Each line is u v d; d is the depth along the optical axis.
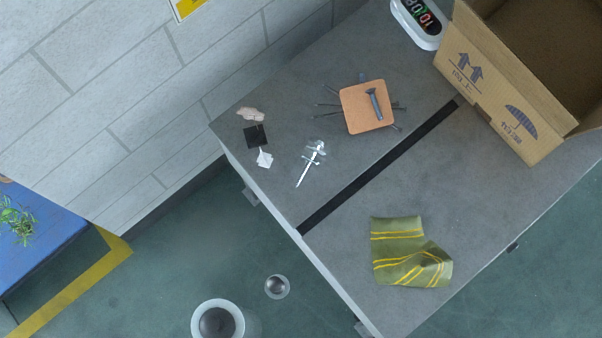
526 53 1.432
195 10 1.221
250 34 1.483
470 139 1.393
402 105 1.413
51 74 1.065
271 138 1.400
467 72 1.315
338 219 1.359
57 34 0.991
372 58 1.438
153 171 1.748
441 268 1.286
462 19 1.157
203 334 1.520
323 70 1.434
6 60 0.949
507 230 1.347
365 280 1.329
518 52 1.433
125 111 1.363
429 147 1.391
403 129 1.400
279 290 1.914
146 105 1.410
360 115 1.379
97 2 0.999
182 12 1.194
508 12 1.456
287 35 1.632
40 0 0.898
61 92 1.132
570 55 1.431
